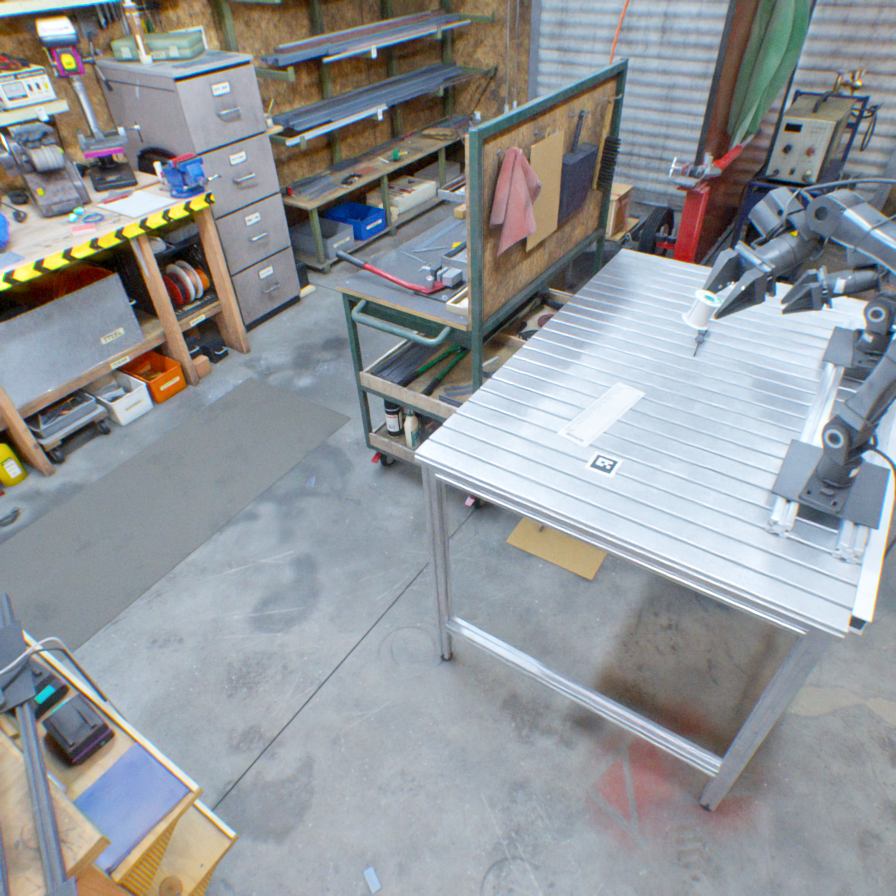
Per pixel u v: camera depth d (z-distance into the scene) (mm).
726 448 1403
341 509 2530
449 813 1679
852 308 1839
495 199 1692
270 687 1967
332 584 2256
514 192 1675
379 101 4183
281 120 3782
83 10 2876
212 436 2896
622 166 4799
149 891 1278
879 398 1084
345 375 3233
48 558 2384
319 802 1710
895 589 2158
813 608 1088
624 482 1334
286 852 1623
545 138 1777
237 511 2537
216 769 1785
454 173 5221
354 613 2161
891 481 1313
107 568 2339
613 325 1811
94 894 1032
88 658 2063
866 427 1132
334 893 1553
